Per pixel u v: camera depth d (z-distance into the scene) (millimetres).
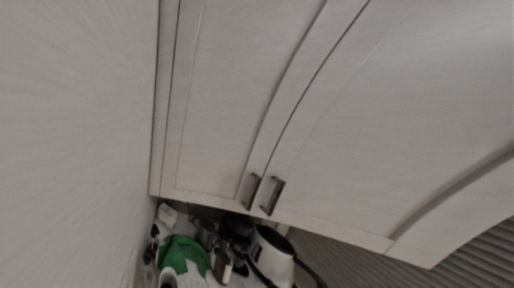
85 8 111
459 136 319
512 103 302
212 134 376
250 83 323
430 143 326
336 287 657
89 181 135
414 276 520
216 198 437
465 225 360
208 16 299
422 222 368
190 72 329
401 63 293
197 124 374
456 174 338
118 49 157
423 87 301
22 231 88
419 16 278
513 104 302
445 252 382
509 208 342
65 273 134
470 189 339
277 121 336
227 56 314
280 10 285
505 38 282
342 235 407
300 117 327
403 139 327
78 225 133
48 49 85
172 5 301
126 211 267
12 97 72
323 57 292
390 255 403
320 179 373
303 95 314
